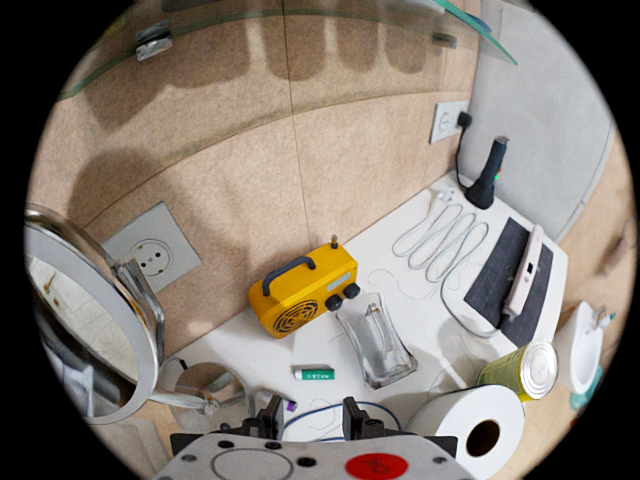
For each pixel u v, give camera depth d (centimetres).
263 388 23.2
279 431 10.0
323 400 22.3
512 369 15.1
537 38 15.1
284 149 20.6
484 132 42.2
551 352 13.8
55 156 5.2
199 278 22.3
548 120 26.0
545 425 45.1
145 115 10.2
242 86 14.0
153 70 8.5
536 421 50.9
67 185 7.3
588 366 38.0
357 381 23.9
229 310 29.0
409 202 45.8
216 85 12.6
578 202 27.1
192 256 19.3
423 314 29.5
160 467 36.2
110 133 8.7
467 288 31.6
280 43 13.2
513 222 41.0
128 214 13.1
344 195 31.3
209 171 16.8
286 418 20.6
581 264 61.7
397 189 40.7
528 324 25.2
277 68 14.7
